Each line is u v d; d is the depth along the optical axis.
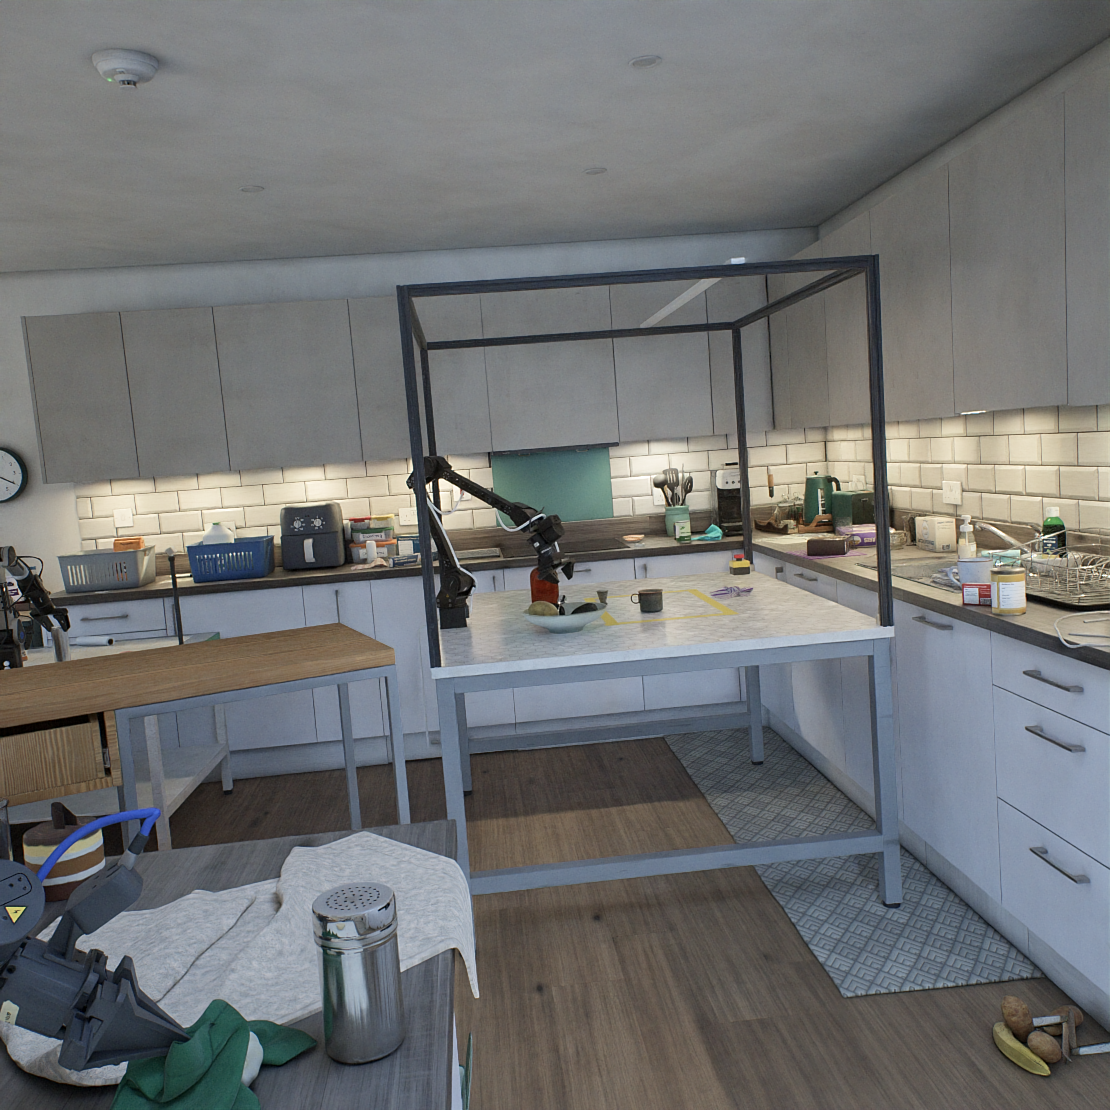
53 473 4.815
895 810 3.060
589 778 4.490
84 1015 0.796
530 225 4.823
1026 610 2.648
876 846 3.065
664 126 3.464
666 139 3.614
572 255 5.304
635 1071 2.399
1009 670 2.587
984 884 2.823
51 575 5.235
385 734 4.847
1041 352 2.724
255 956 1.046
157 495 5.234
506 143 3.516
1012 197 2.806
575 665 2.926
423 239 4.958
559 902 3.299
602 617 3.518
